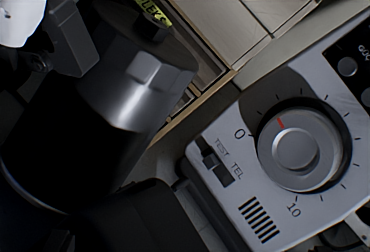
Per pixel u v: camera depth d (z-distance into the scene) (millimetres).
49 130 385
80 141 381
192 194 520
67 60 302
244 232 514
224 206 520
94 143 382
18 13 273
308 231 496
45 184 388
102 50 374
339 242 615
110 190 405
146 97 378
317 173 468
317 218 493
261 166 507
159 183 372
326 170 465
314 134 467
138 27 397
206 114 603
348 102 481
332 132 467
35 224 423
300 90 493
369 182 478
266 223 507
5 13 280
